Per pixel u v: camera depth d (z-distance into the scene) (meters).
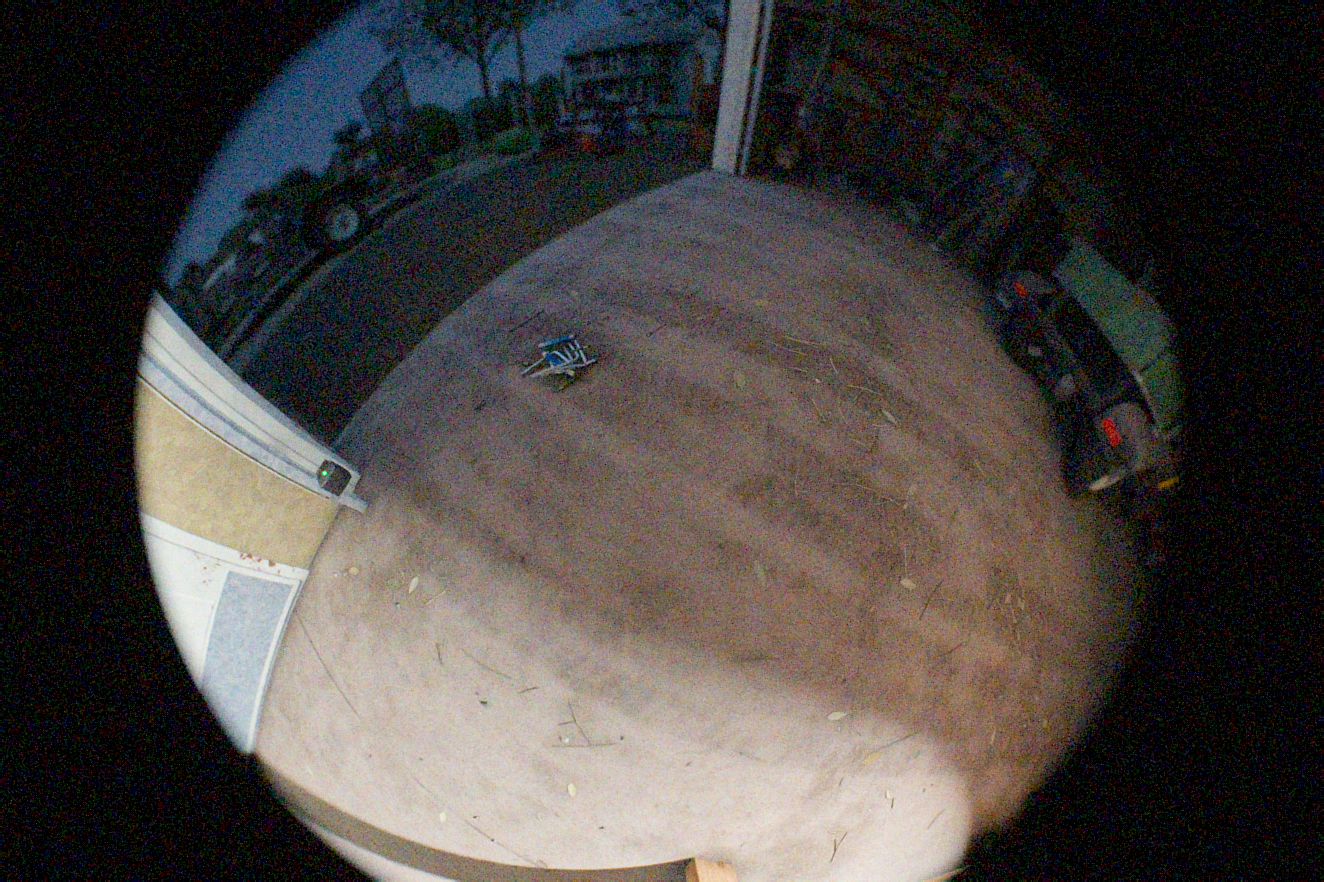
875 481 0.581
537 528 0.512
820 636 0.420
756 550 0.507
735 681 0.386
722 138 1.760
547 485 0.556
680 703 0.367
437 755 0.248
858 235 1.467
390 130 1.423
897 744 0.271
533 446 0.597
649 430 0.627
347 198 1.223
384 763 0.194
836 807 0.215
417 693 0.311
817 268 1.077
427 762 0.232
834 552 0.502
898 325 0.923
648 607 0.453
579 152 2.177
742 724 0.343
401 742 0.240
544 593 0.453
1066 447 0.682
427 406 0.639
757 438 0.628
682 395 0.677
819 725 0.328
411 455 0.567
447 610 0.412
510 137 2.880
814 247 1.208
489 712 0.325
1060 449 0.671
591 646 0.413
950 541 0.497
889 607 0.436
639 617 0.443
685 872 0.150
